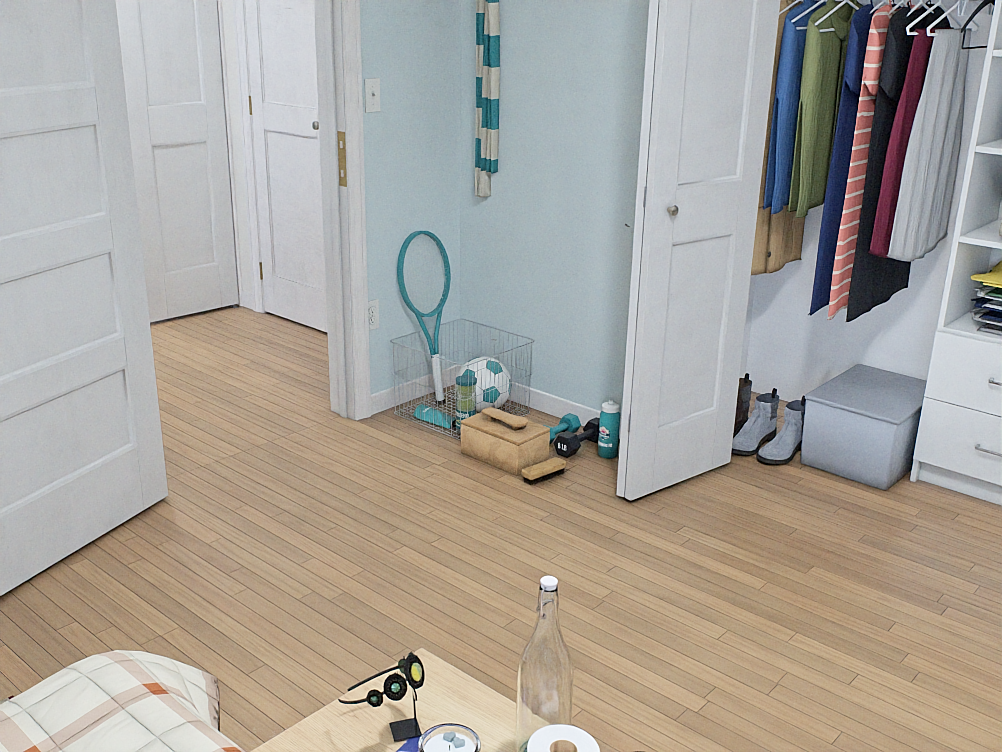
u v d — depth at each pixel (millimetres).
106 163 2854
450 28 3810
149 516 3217
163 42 4656
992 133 3221
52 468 2874
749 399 3889
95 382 2967
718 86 3037
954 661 2594
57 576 2886
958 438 3378
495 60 3733
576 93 3575
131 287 3020
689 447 3451
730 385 3492
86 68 2748
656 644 2640
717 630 2702
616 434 3642
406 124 3767
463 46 3866
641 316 3124
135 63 4582
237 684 2460
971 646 2654
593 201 3644
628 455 3301
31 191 2654
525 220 3879
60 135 2708
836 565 3017
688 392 3377
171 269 4985
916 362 3809
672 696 2447
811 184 3446
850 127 3322
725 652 2613
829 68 3392
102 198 2873
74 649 2575
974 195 3241
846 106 3261
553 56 3600
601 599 2829
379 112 3658
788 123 3384
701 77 2981
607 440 3641
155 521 3189
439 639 2643
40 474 2838
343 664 2539
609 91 3482
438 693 1728
